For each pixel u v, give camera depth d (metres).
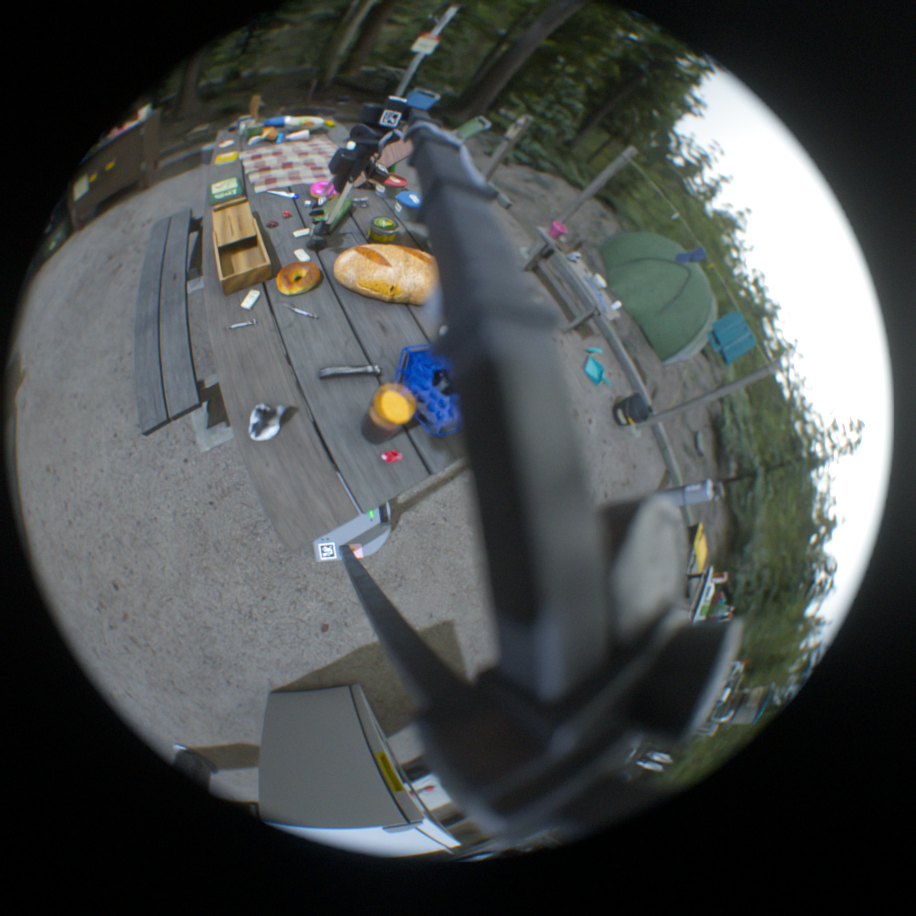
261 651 0.697
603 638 0.091
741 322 1.178
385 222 0.643
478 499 0.126
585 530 0.105
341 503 0.440
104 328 0.641
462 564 1.233
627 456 2.120
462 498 1.350
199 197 1.115
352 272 0.524
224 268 0.447
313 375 0.487
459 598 1.165
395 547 1.135
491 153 3.464
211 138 1.265
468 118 3.986
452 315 0.132
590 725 0.052
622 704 0.061
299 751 0.295
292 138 0.676
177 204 1.002
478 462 0.126
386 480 0.487
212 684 0.475
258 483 0.386
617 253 3.298
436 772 0.056
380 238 0.652
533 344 0.127
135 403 0.737
